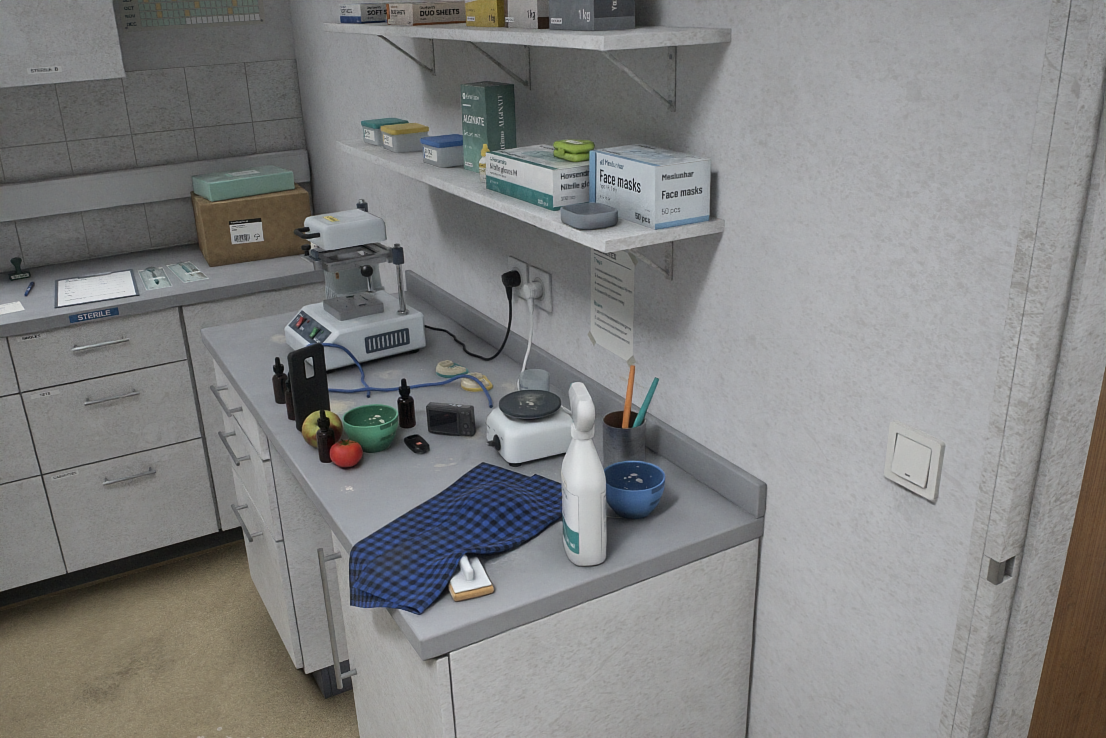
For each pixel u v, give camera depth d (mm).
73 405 2727
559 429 1721
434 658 1301
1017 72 996
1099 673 1852
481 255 2287
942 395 1174
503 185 1688
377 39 2588
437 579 1367
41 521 2783
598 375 1915
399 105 2548
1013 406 1074
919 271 1166
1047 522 1137
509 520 1519
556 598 1366
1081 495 1588
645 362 1753
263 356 2284
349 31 2126
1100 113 958
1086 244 1002
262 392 2077
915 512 1253
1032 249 1013
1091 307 1038
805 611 1497
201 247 3154
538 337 2114
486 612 1321
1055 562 1204
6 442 2667
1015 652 1201
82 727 2394
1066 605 1687
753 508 1528
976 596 1177
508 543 1454
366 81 2732
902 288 1194
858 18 1164
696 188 1431
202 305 2821
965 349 1130
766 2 1294
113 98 3057
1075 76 930
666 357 1690
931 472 1203
